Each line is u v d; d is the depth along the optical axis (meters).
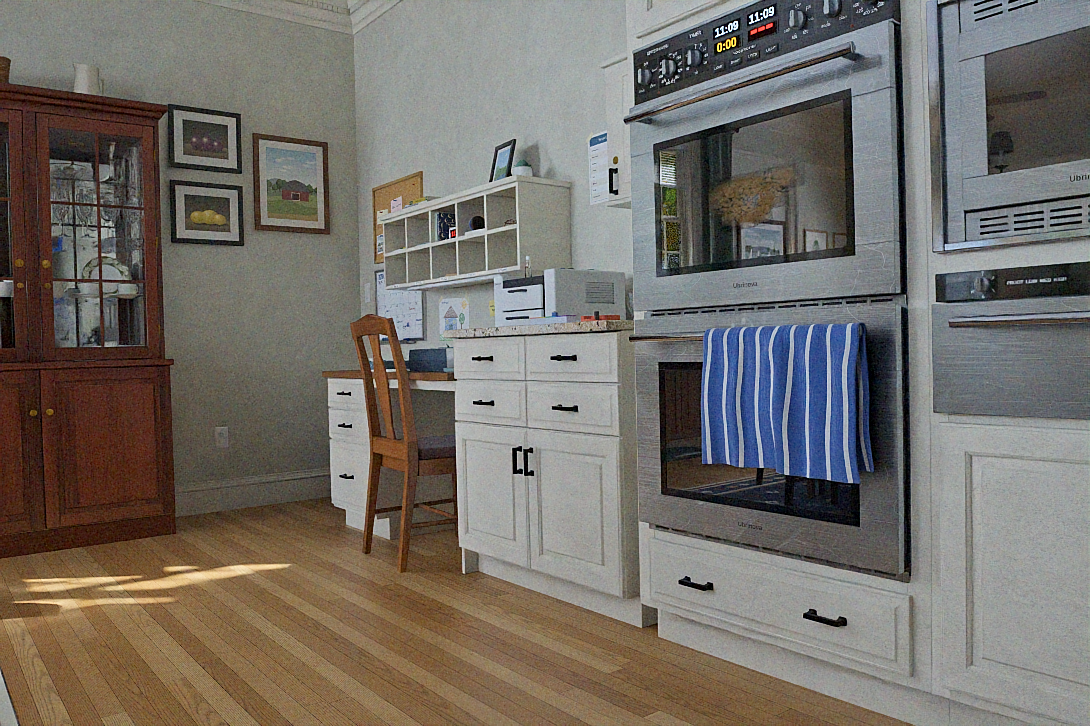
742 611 2.046
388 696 2.036
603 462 2.496
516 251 3.602
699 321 2.088
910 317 1.704
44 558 3.519
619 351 2.434
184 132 4.417
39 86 4.007
